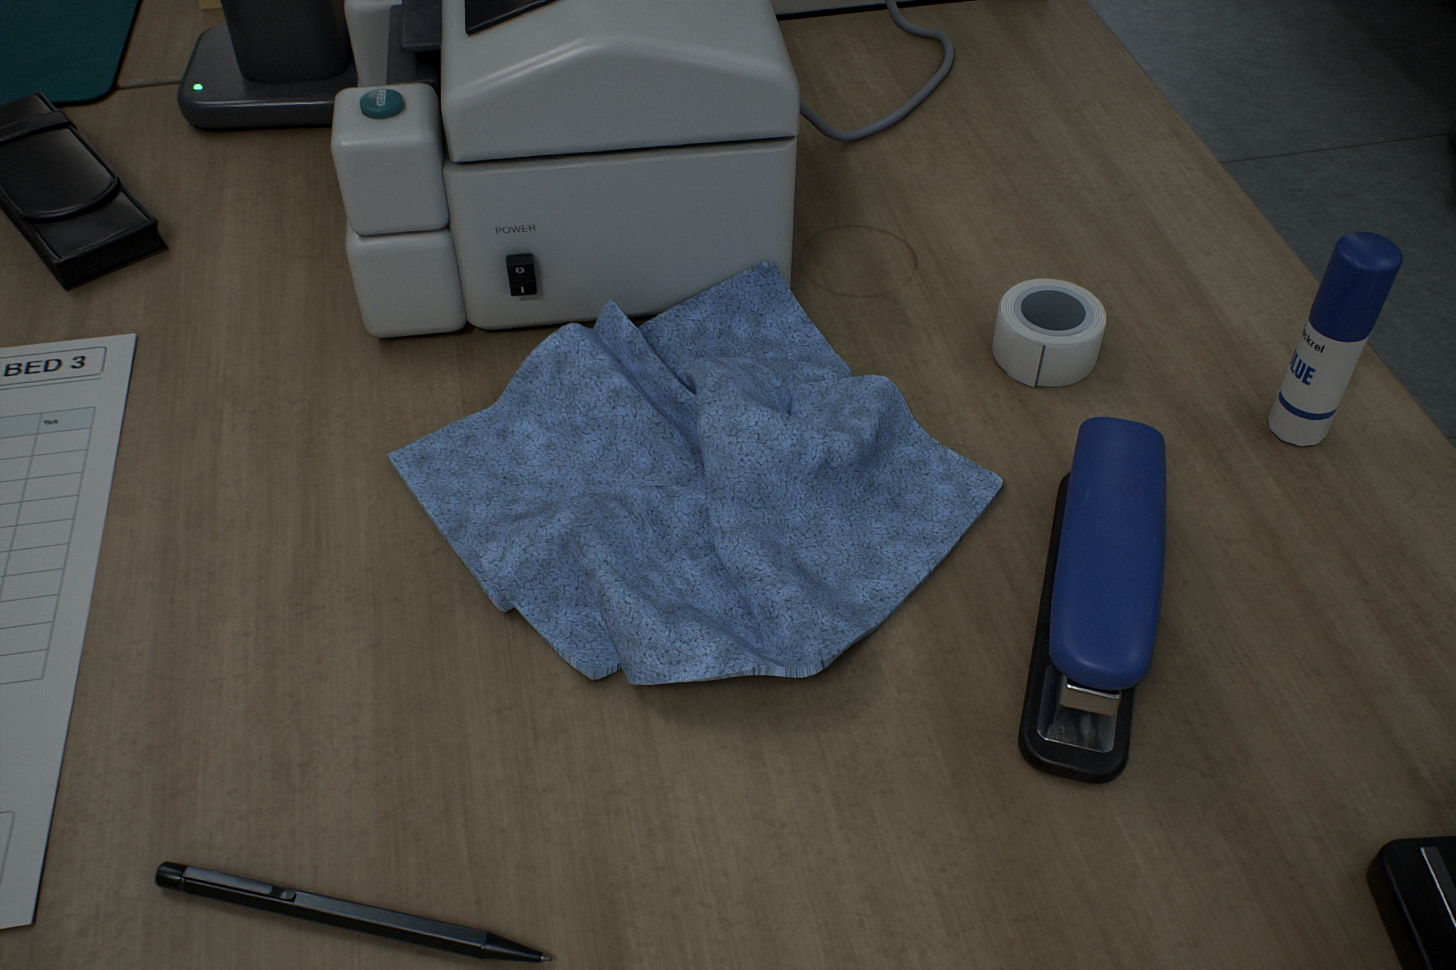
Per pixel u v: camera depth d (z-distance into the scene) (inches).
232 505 22.60
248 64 29.93
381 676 20.25
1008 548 21.98
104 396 24.34
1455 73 88.50
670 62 21.94
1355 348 22.01
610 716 19.77
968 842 18.39
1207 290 26.52
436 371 24.88
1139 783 19.02
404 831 18.50
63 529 22.21
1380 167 81.11
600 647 20.42
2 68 31.87
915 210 28.32
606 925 17.58
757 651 20.08
